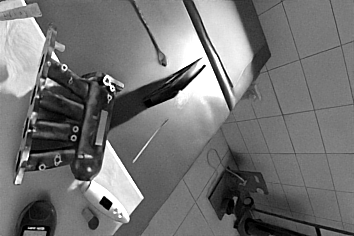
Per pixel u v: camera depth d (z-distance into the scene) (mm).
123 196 444
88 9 435
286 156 1401
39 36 367
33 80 355
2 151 316
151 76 527
